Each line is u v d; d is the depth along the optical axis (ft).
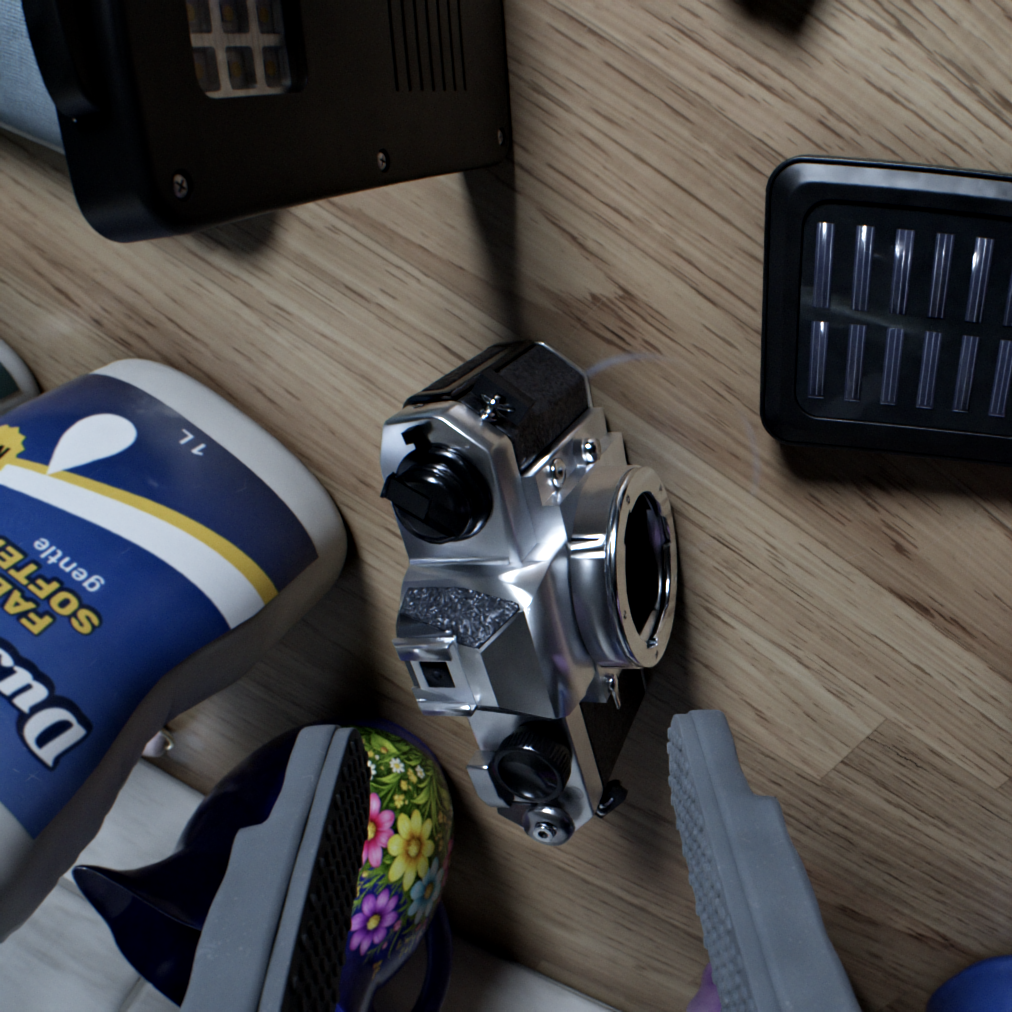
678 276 0.696
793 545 0.860
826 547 0.858
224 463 0.735
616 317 0.723
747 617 0.921
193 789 1.217
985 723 0.987
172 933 0.872
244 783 0.861
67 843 0.532
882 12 0.550
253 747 1.135
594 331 0.732
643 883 1.237
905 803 1.082
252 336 0.745
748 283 0.696
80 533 0.594
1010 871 1.150
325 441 0.818
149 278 0.704
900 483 0.806
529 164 0.639
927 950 1.283
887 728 1.004
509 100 0.605
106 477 0.628
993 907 1.203
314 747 0.480
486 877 1.269
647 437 0.796
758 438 0.789
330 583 0.883
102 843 1.059
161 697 0.641
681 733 0.559
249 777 0.869
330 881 0.426
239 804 0.834
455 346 0.747
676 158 0.632
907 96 0.590
